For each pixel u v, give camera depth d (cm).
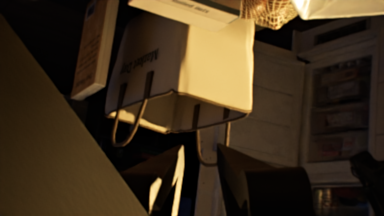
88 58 119.9
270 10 110.1
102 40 114.2
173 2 75.0
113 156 603.7
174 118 142.1
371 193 247.6
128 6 129.4
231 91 111.7
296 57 348.8
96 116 571.8
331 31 336.5
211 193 299.9
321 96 336.4
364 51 314.0
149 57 118.4
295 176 17.7
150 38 121.5
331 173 311.9
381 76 290.9
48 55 465.4
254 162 21.4
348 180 301.6
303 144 334.1
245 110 112.0
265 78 326.2
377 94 290.7
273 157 322.1
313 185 328.6
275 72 330.1
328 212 315.3
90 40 121.6
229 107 110.5
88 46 122.0
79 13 372.6
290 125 328.2
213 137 313.1
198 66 108.6
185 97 141.3
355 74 319.6
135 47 127.5
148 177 17.9
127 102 121.5
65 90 565.9
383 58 292.7
